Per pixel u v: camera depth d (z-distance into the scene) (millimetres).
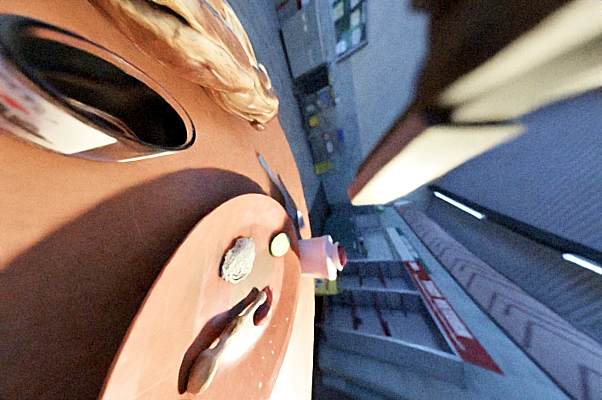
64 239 93
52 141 85
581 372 1674
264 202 230
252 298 191
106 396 85
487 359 1458
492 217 2649
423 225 3514
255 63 206
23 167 90
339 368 1885
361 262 2607
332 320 2249
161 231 123
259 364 179
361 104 3710
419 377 1714
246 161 239
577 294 2201
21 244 86
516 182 2687
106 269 101
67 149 89
